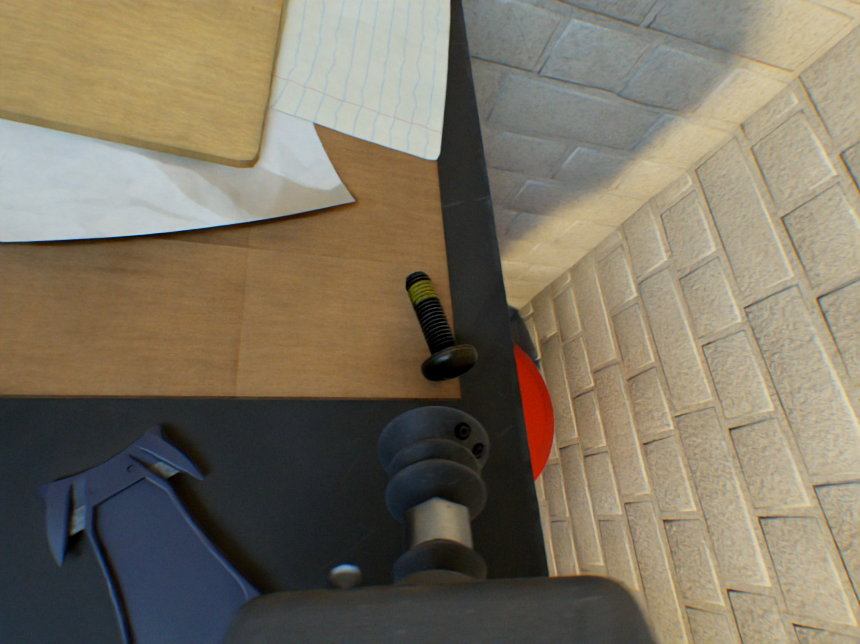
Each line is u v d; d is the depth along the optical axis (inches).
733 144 24.85
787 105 22.38
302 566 5.24
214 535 5.10
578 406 35.57
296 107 7.51
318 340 6.15
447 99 9.02
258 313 6.04
